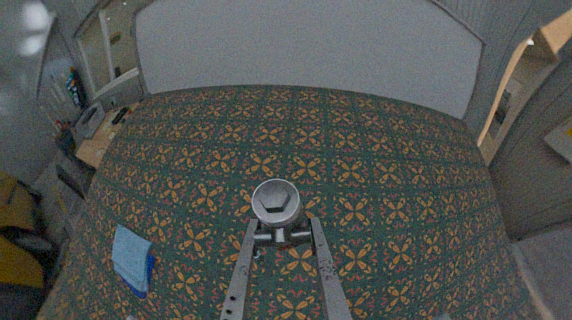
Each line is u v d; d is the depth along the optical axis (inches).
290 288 10.33
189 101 26.41
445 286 6.89
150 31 19.30
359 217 14.04
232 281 2.85
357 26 19.68
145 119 24.07
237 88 28.21
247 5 18.75
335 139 20.18
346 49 22.80
